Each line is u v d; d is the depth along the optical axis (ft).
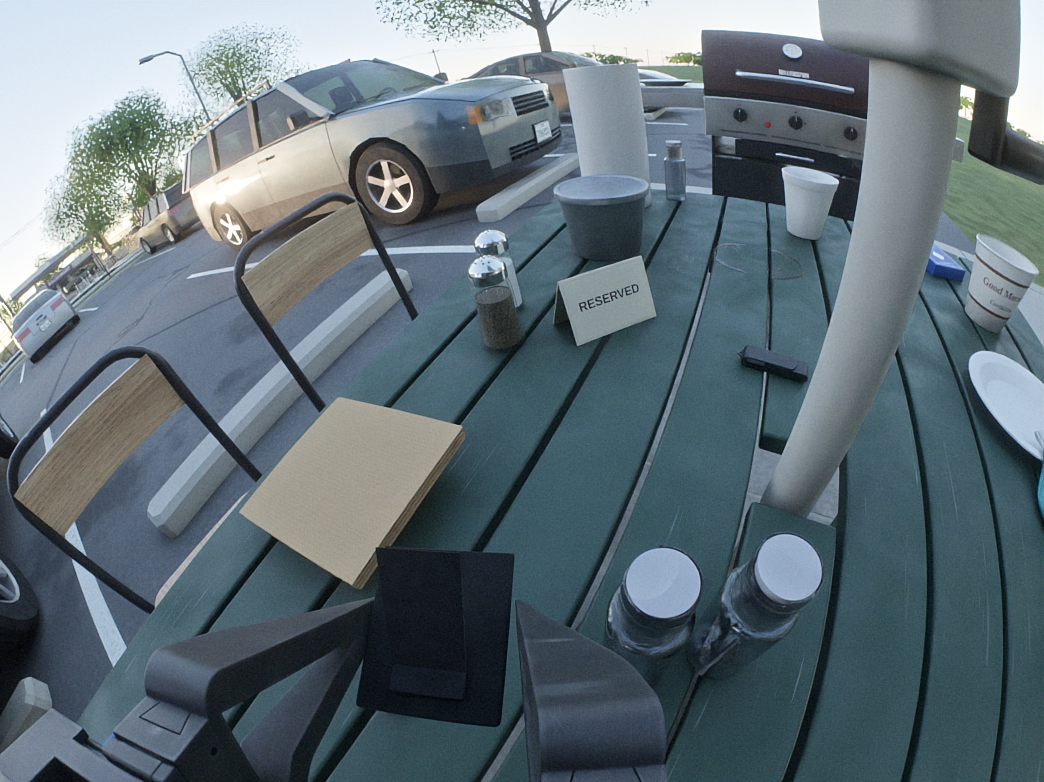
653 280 1.345
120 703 0.768
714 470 0.816
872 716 0.411
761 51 2.538
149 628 0.909
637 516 0.803
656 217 1.723
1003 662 0.323
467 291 1.583
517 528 0.860
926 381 0.755
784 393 0.887
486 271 1.067
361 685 0.380
